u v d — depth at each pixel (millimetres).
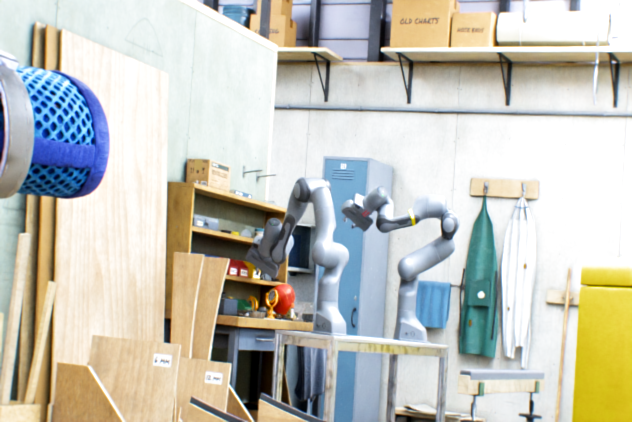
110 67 5914
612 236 8403
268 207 7300
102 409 5158
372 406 8905
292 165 9478
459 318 8727
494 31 8629
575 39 8363
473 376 4842
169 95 6568
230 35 7153
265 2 7627
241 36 7274
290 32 9381
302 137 9459
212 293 6248
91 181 468
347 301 8704
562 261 8534
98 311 5774
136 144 6102
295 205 6780
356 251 8703
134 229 6067
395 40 8840
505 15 8592
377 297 8923
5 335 5423
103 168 471
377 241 8886
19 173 436
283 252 6854
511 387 5352
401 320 7153
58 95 451
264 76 7559
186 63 6715
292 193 6782
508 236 8633
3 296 5401
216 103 7030
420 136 9048
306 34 9623
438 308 8792
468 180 8865
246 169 7387
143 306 6126
